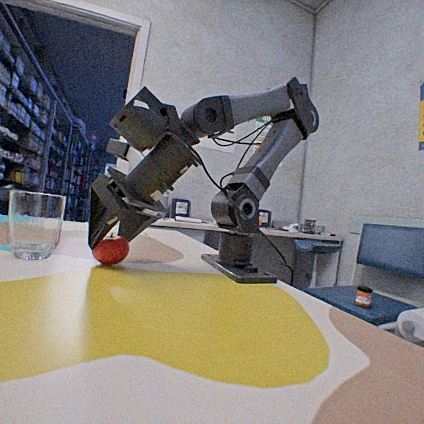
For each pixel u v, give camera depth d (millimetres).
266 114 475
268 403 127
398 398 135
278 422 114
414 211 1296
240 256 438
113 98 4779
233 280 381
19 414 97
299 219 2193
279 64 2088
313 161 2102
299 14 2163
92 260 402
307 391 140
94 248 369
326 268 1793
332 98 1957
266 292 339
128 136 338
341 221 1763
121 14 1592
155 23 1691
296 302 308
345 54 1856
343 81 1860
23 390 112
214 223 1474
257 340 199
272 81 2064
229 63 1913
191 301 273
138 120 326
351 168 1728
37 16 2576
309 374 157
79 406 109
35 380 120
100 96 4729
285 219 2144
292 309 281
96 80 4083
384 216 1461
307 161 2174
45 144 3128
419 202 1276
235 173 489
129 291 280
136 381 134
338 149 1856
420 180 1281
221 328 215
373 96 1601
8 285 242
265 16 2027
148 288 299
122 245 380
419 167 1291
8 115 2114
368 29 1662
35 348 148
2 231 554
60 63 3593
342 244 1732
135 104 321
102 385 126
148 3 1667
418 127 1310
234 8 1917
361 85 1699
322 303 313
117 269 368
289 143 500
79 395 116
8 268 296
